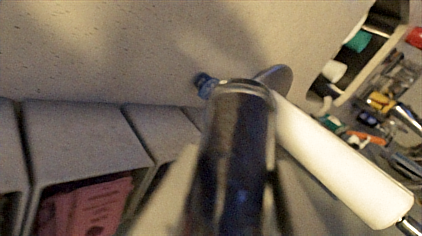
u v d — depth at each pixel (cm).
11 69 18.4
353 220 52.8
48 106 20.7
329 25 47.3
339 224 48.3
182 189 8.7
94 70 22.7
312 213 8.3
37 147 16.6
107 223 19.9
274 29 36.5
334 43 54.8
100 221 19.2
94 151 18.9
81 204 17.1
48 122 19.1
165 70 28.2
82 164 17.2
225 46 32.1
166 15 23.6
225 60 34.0
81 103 23.4
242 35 32.8
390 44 93.6
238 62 36.3
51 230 18.3
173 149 24.1
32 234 19.4
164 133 25.8
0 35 16.6
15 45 17.5
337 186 35.7
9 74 18.5
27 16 16.9
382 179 33.1
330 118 92.8
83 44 20.5
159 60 26.7
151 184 25.6
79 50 20.6
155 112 28.8
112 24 20.9
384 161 126.1
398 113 62.1
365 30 99.0
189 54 28.9
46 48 18.9
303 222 7.9
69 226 17.5
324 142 37.7
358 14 52.6
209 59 31.8
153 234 6.9
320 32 46.8
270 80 43.7
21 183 14.0
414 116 60.5
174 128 27.8
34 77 19.8
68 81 21.8
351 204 34.7
